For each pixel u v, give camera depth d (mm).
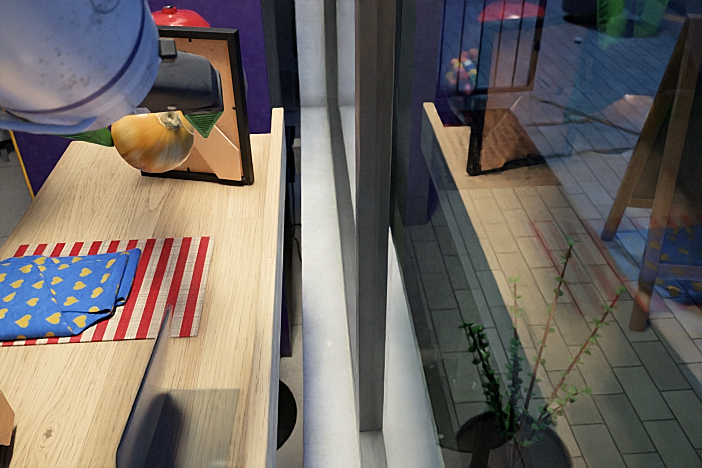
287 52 3288
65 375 623
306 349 1211
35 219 857
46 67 255
